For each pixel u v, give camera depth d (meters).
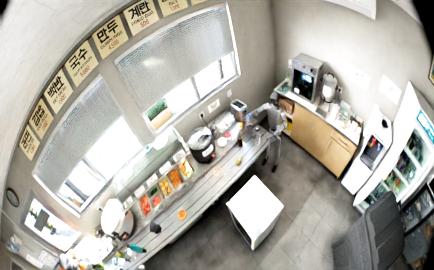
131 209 1.788
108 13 0.780
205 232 2.228
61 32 0.360
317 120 1.827
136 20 0.991
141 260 1.375
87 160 1.337
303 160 2.379
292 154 2.533
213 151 1.794
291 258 1.577
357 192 1.524
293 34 1.803
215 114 2.222
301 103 1.986
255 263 1.727
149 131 1.681
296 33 1.741
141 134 1.628
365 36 0.702
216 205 2.455
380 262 0.317
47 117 0.733
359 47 0.883
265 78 2.557
